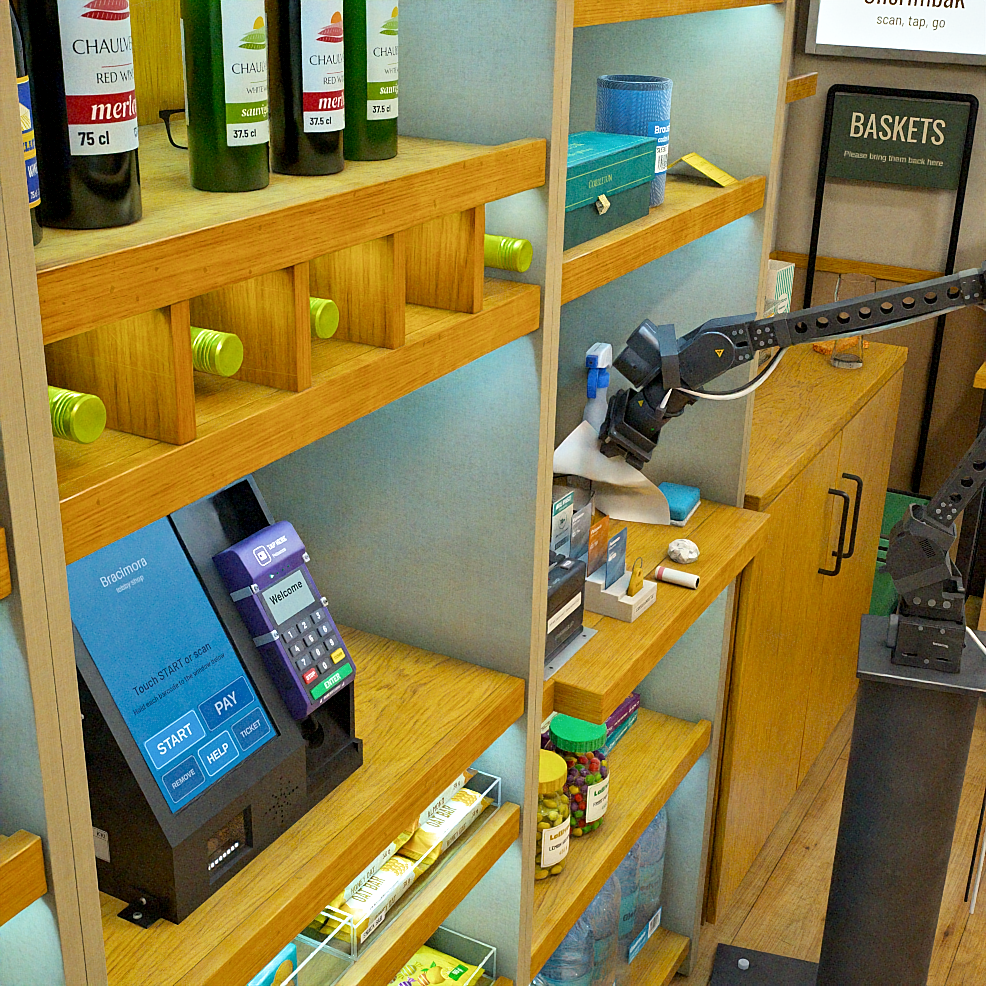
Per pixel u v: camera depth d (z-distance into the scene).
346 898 1.374
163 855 1.110
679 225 1.638
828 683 2.869
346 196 1.024
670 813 2.318
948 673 1.862
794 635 2.504
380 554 1.553
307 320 1.016
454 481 1.471
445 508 1.488
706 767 2.253
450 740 1.394
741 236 1.935
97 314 0.823
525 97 1.289
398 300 1.122
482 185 1.200
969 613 3.289
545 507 1.452
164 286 0.869
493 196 1.222
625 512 2.014
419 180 1.108
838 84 3.172
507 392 1.403
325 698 1.262
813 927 2.558
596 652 1.648
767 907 2.606
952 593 1.856
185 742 1.145
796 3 3.169
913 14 3.046
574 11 1.286
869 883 1.992
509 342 1.309
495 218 1.345
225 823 1.161
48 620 0.834
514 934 1.644
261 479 1.603
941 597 1.842
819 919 2.578
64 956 0.911
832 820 2.865
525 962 1.679
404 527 1.524
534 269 1.343
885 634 1.960
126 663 1.125
